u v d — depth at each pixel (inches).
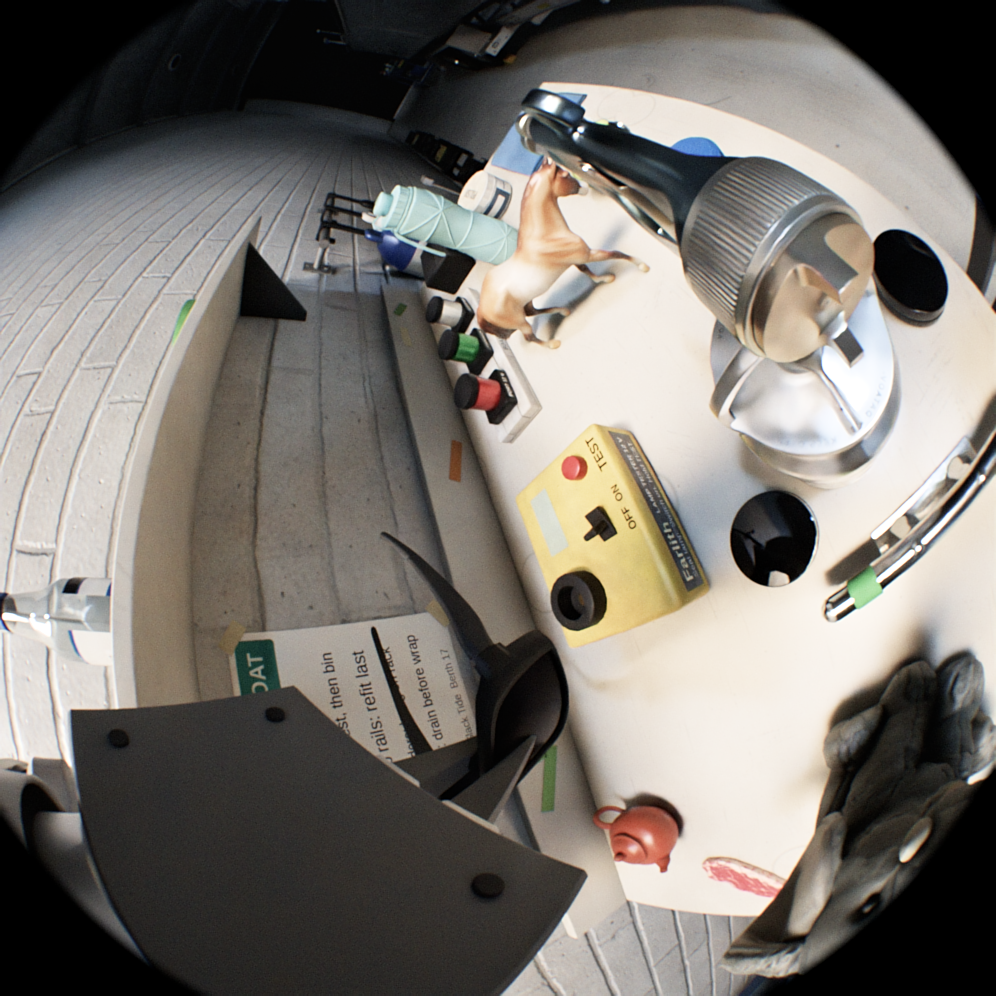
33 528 6.97
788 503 7.24
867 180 11.36
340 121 212.61
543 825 11.40
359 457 18.80
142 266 16.84
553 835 11.20
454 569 17.08
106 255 14.88
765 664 8.03
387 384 22.99
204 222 23.67
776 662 7.73
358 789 2.39
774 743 7.03
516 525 18.92
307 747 2.78
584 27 36.00
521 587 18.39
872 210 3.36
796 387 3.63
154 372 14.30
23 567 5.95
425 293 29.81
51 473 8.48
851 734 3.96
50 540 7.52
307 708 3.47
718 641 9.59
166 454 8.37
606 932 8.07
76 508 9.00
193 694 8.29
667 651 11.23
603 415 14.00
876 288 4.32
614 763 12.49
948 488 3.29
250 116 110.08
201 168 32.04
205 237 22.43
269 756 2.43
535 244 10.15
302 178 42.98
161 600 7.25
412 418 21.25
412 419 21.20
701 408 10.36
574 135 2.12
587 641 11.43
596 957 6.58
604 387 13.89
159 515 7.76
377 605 15.03
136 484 6.53
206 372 12.87
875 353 2.50
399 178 70.43
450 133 108.73
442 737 12.88
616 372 13.32
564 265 10.98
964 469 2.52
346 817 1.99
